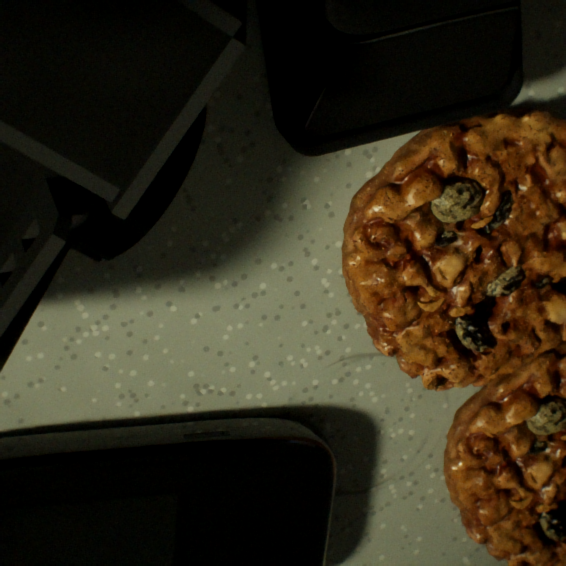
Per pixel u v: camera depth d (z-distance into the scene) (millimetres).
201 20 221
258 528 346
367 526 379
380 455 368
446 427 371
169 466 328
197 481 333
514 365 354
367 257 325
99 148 226
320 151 299
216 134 309
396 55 276
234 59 223
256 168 316
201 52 223
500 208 330
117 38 218
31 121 220
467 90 303
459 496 375
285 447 337
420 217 323
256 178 317
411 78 288
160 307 325
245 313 333
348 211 329
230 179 315
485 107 307
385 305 334
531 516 381
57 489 321
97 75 220
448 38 277
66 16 213
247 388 344
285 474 340
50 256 230
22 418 327
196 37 222
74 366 325
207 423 339
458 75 294
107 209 260
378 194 319
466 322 342
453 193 321
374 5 232
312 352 345
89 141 224
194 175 312
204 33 222
